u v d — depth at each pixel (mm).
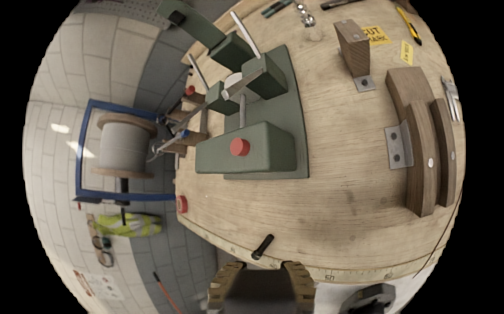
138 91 715
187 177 411
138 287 677
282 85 183
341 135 149
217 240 282
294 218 178
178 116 419
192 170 391
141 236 915
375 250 86
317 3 158
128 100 782
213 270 1493
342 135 148
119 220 763
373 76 113
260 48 265
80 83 363
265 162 126
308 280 64
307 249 154
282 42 224
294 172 180
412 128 60
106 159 525
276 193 204
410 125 63
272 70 165
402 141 86
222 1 273
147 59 478
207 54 440
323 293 179
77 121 578
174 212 1319
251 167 136
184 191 419
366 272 81
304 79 190
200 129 348
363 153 127
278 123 206
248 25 312
